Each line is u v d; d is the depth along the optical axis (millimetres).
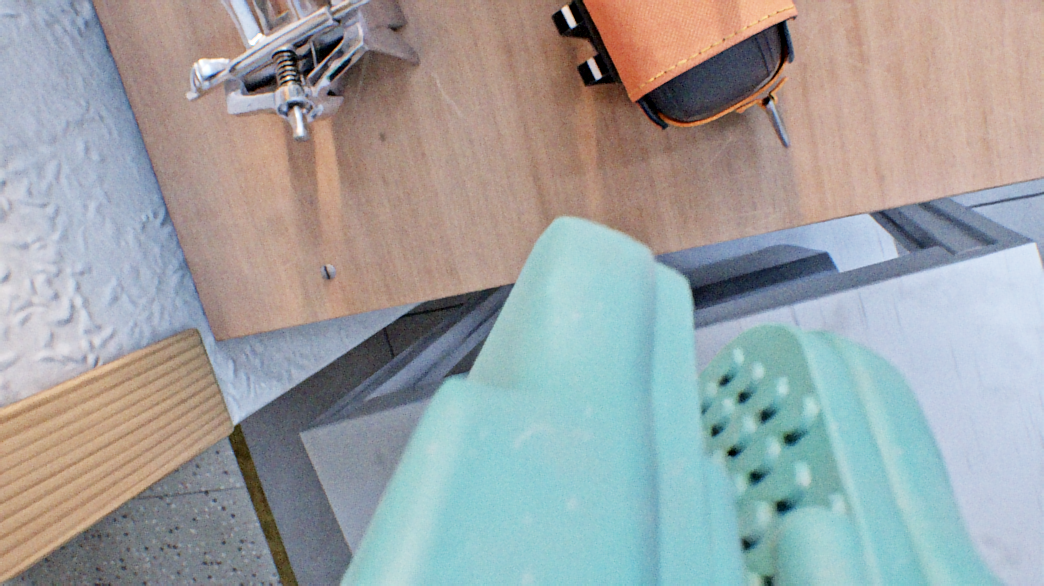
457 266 326
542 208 307
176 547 1674
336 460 610
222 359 392
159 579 1720
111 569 1758
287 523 1558
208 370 369
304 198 338
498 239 317
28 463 276
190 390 356
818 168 273
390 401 609
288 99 257
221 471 1572
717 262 1005
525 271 53
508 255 317
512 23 290
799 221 280
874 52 257
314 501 1521
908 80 257
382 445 592
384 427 587
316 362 469
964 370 452
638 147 289
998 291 434
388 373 715
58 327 307
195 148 348
